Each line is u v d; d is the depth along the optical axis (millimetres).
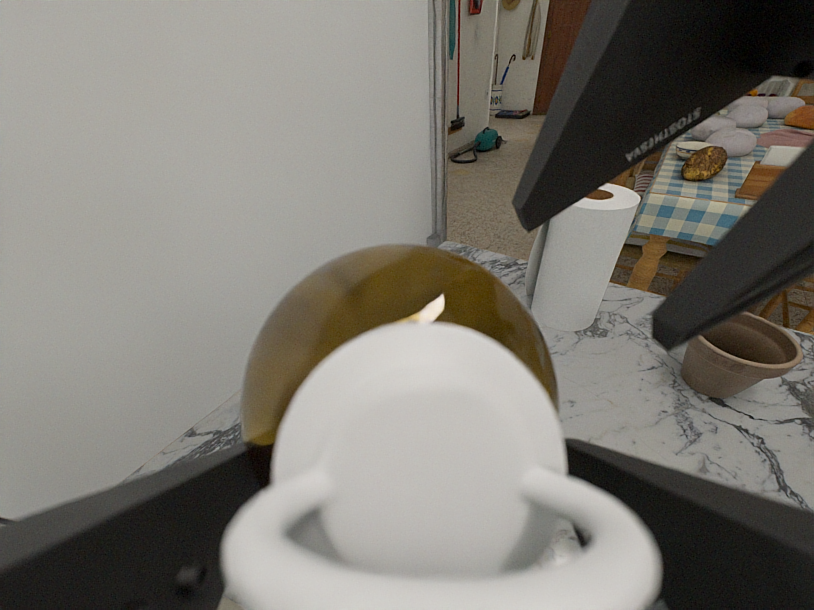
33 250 308
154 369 430
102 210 338
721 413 461
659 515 56
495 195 3022
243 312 508
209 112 385
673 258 1233
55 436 368
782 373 405
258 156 448
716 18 82
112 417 408
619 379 517
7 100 269
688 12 80
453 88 3652
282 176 485
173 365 448
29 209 298
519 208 104
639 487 61
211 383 503
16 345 320
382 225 710
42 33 272
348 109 541
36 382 340
